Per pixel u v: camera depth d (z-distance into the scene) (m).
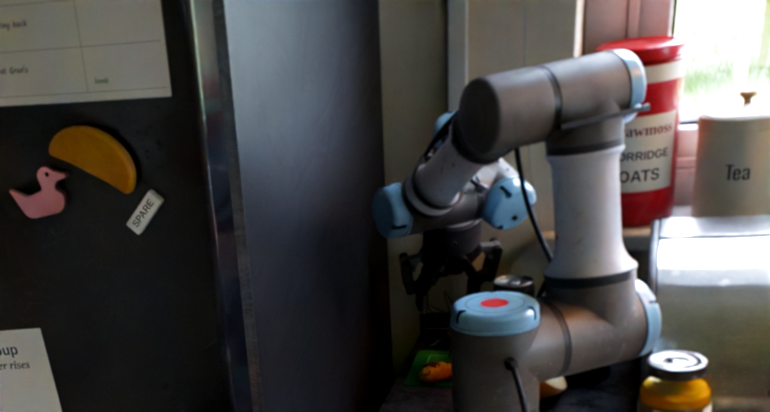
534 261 1.645
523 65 1.544
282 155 1.184
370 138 1.542
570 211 1.176
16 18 0.992
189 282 1.038
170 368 1.084
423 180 1.264
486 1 1.528
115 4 0.954
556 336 1.171
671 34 1.604
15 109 1.029
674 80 1.509
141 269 1.050
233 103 1.030
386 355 1.707
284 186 1.195
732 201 1.520
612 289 1.177
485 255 1.547
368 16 1.493
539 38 1.524
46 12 0.979
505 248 1.652
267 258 1.154
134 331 1.082
